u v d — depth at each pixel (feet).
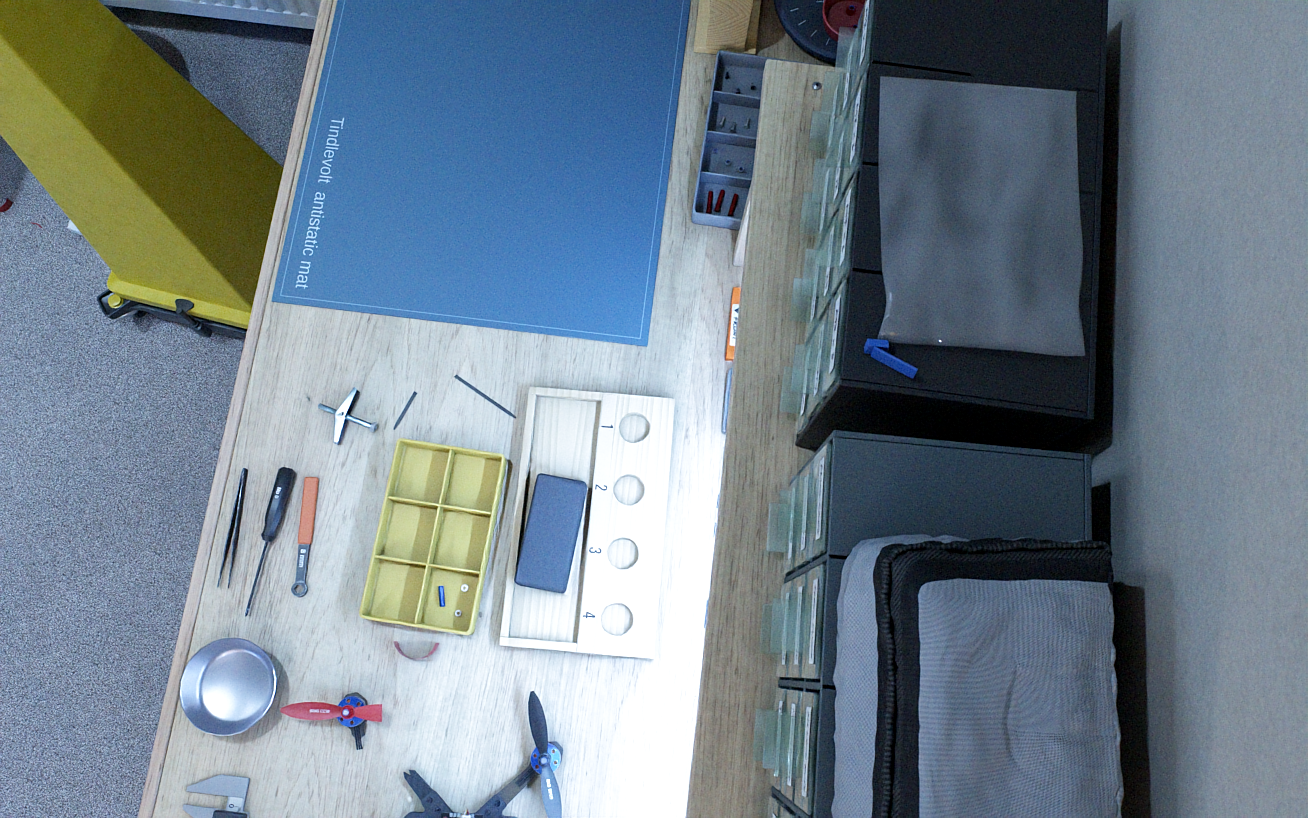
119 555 6.229
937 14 1.992
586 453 3.398
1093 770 1.481
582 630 3.228
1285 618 1.330
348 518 3.357
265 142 6.899
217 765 3.168
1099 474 1.938
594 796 3.169
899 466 1.777
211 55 7.046
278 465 3.394
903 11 1.992
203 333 6.338
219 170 5.412
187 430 6.421
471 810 3.152
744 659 2.188
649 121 3.714
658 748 3.207
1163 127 1.846
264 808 3.142
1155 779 1.604
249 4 6.461
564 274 3.567
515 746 3.199
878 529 1.750
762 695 2.171
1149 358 1.793
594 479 3.345
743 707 2.164
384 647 3.263
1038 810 1.451
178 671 3.232
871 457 1.780
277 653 3.251
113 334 6.559
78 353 6.525
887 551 1.593
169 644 6.111
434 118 3.699
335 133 3.677
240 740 3.187
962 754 1.448
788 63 2.530
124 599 6.168
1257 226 1.505
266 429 3.422
